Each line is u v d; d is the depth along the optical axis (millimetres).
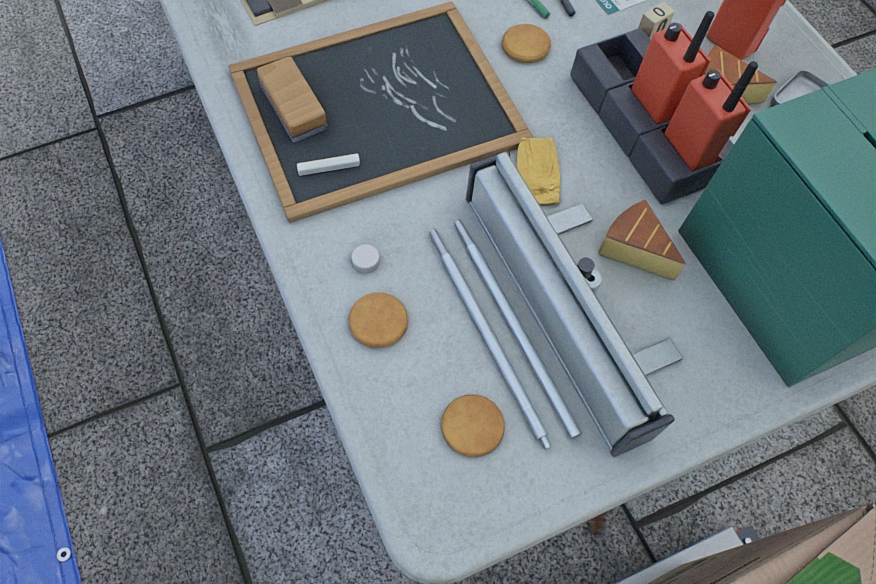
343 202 820
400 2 965
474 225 816
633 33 879
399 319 753
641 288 782
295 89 851
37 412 1484
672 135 803
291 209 810
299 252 800
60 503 1406
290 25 947
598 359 676
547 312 724
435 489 689
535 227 728
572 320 693
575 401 727
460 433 701
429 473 696
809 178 606
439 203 828
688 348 752
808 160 614
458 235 810
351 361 745
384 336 745
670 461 702
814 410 731
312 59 911
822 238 615
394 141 856
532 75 911
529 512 681
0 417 1480
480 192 777
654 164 806
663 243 760
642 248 758
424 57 913
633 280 786
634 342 755
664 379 737
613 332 667
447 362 745
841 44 1933
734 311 770
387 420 718
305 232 811
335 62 909
